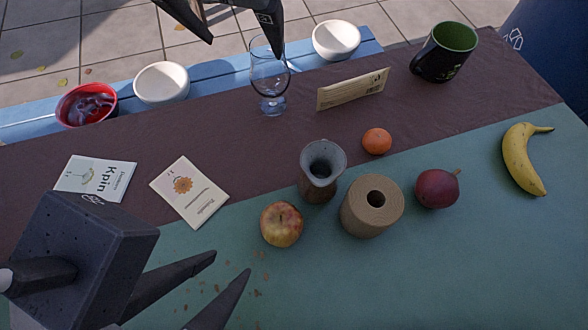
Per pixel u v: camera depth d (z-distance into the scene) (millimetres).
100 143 527
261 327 393
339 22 1024
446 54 523
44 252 99
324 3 1891
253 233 452
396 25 1792
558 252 440
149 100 852
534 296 411
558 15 860
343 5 1882
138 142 528
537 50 948
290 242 401
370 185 399
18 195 480
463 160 513
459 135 538
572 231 455
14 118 919
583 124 550
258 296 410
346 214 411
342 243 445
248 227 456
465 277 423
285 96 579
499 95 582
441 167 507
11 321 104
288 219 404
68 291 94
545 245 445
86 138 532
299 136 535
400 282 419
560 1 847
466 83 597
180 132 539
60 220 101
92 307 95
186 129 542
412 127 545
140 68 1617
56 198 103
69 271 92
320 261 433
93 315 97
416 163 510
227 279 421
